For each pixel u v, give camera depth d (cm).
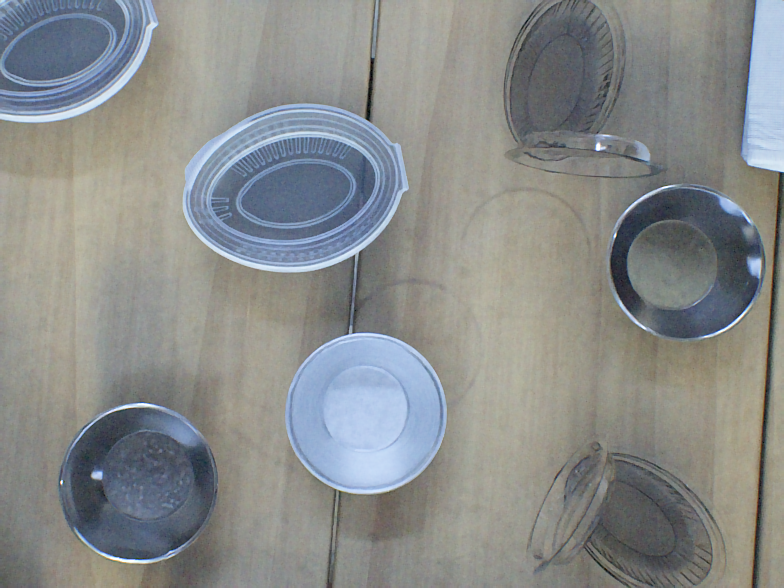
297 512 62.3
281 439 62.5
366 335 59.6
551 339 62.7
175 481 62.3
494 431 62.5
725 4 63.4
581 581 62.2
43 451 62.4
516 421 62.5
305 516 62.3
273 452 62.4
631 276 62.8
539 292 62.8
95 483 61.8
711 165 63.1
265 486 62.4
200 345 62.7
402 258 62.9
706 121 63.2
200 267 62.8
